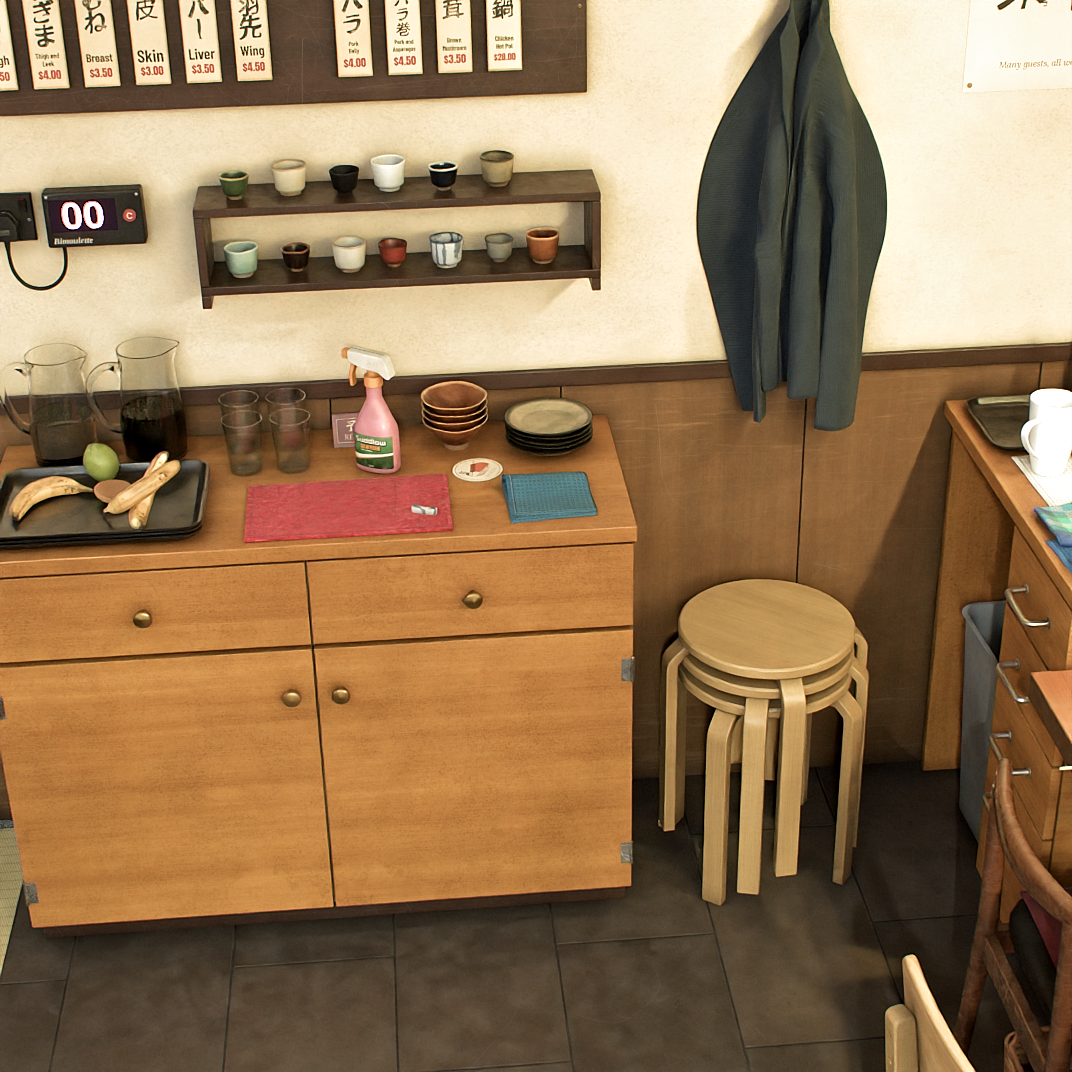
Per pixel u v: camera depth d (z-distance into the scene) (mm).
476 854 3471
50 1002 3409
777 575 3776
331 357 3477
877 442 3657
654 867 3718
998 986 2884
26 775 3307
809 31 3228
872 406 3620
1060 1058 2643
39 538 3126
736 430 3618
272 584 3173
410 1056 3274
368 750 3345
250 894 3469
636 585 3759
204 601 3177
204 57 3176
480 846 3464
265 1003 3397
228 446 3480
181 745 3306
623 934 3544
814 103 3250
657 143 3342
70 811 3350
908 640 3875
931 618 3855
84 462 3297
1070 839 3177
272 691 3271
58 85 3175
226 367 3468
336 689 3257
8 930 3579
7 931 3577
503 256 3328
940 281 3511
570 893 3621
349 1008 3382
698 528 3711
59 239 3290
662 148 3347
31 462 3436
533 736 3361
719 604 3584
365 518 3211
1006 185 3435
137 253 3353
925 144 3386
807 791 3929
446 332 3474
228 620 3198
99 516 3209
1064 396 3294
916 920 3565
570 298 3464
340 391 3497
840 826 3600
